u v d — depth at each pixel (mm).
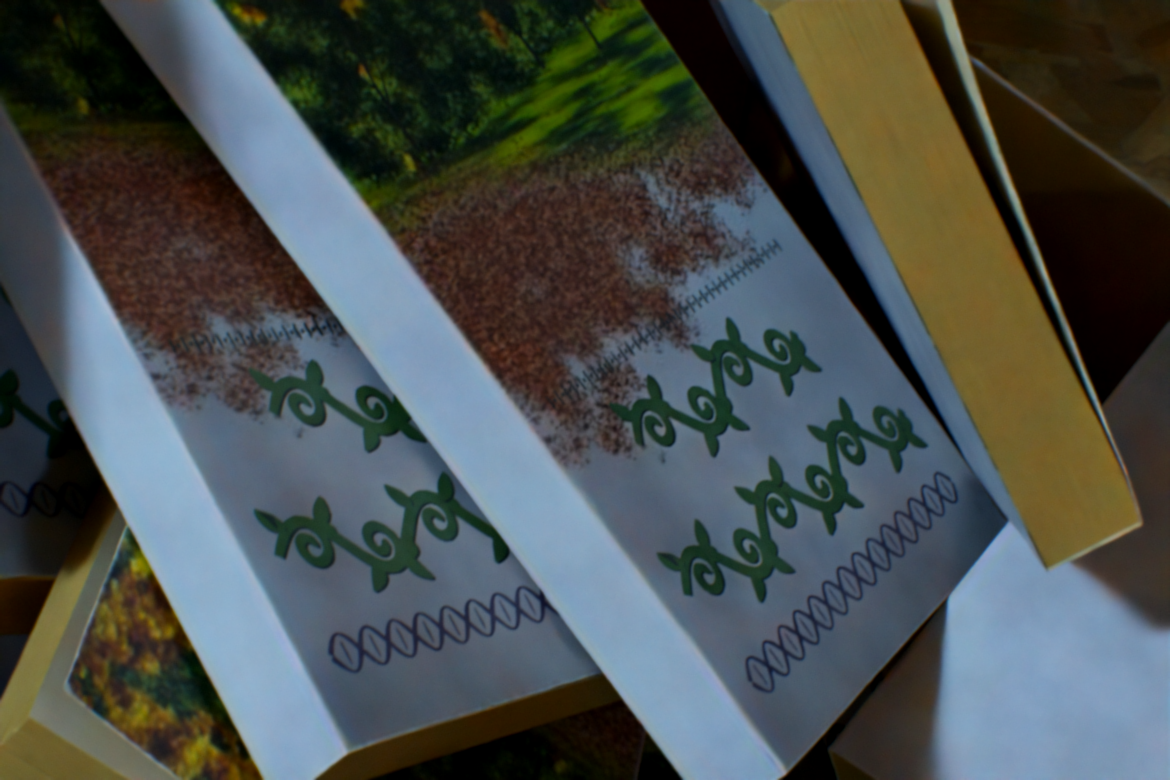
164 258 432
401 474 441
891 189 437
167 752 401
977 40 787
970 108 447
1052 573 493
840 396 503
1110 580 490
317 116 439
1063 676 482
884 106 434
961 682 485
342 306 445
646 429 457
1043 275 444
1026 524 451
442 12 477
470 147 463
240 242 447
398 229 439
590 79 497
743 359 487
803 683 450
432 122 459
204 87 443
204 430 415
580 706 465
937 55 458
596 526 436
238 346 432
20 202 427
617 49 508
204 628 412
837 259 642
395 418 448
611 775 470
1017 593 493
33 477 451
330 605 412
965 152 436
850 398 505
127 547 418
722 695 436
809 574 468
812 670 454
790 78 456
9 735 400
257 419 425
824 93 433
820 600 466
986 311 443
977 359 444
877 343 520
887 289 491
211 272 438
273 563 409
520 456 439
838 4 430
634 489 445
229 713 411
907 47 432
